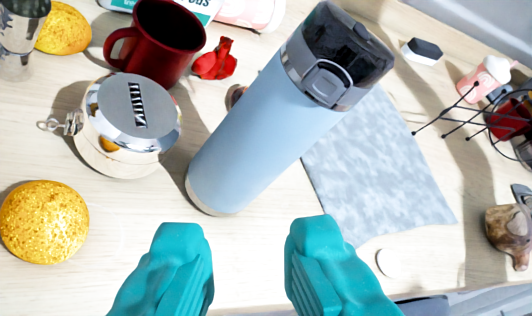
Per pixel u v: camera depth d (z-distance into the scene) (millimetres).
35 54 467
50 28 458
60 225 348
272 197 542
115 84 418
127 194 437
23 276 344
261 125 372
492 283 704
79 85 477
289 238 142
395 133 785
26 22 379
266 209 526
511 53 1293
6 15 373
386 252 587
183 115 537
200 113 555
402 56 1013
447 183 799
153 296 119
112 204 422
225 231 476
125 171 421
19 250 336
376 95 824
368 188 652
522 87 1259
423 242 659
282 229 522
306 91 336
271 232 510
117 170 418
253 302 446
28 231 335
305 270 128
